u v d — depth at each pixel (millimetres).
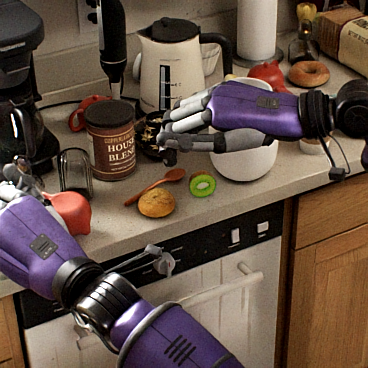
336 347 2194
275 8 2148
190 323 1298
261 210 1801
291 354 2111
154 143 1788
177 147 1511
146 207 1664
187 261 1769
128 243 1631
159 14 2167
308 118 1496
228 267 1846
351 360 2259
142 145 1803
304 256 1944
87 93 2100
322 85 2110
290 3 2327
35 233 1439
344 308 2124
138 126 1819
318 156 1844
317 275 2014
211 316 1900
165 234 1666
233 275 1867
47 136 1853
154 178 1787
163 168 1818
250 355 2041
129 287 1347
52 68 2072
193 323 1301
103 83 2142
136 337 1272
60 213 1566
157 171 1809
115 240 1617
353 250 2035
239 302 1923
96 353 1780
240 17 2162
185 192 1743
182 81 1882
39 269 1411
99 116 1729
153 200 1665
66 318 1689
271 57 2215
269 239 1861
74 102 2059
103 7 1697
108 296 1338
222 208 1707
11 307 1625
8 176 1543
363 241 2024
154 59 1867
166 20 1861
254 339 2018
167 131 1536
